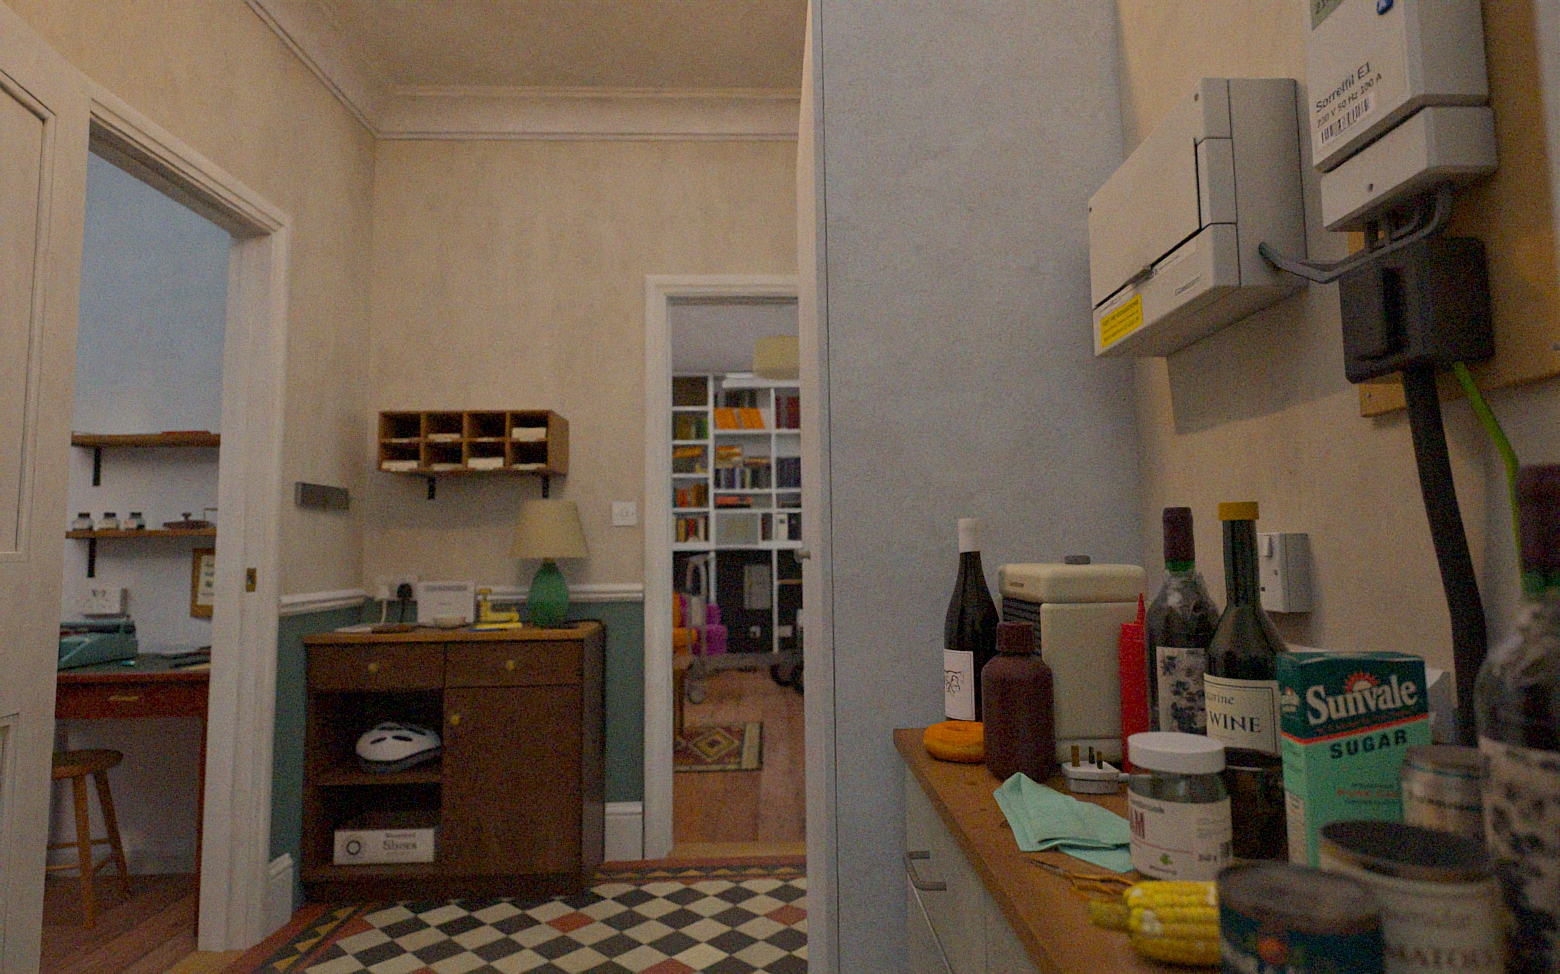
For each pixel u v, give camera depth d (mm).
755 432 7838
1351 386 833
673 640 6447
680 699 4820
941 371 1315
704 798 3620
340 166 2854
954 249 1333
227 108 2258
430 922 2439
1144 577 998
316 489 2641
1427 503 687
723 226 3132
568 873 2579
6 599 1433
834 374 1309
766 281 3104
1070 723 978
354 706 2855
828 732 1264
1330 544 867
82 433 2982
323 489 2683
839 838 1248
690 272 3112
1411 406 693
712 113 3116
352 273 2926
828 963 1235
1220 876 412
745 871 2788
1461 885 387
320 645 2611
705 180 3145
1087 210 1347
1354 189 728
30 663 1495
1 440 1439
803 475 1859
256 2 2360
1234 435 1043
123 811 2876
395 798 2906
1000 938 706
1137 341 1121
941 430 1307
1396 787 612
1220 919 396
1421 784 538
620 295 3095
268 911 2371
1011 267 1334
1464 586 672
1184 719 821
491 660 2608
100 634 2651
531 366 3061
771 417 7957
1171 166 971
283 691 2481
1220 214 897
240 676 2345
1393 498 778
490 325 3068
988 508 1299
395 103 3051
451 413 2800
